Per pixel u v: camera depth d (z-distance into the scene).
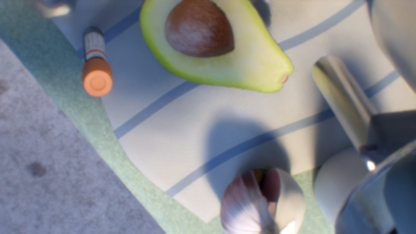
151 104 0.658
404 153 0.270
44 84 0.645
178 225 0.700
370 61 0.669
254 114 0.673
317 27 0.653
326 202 0.679
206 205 0.696
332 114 0.681
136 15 0.632
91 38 0.606
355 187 0.280
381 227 0.270
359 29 0.658
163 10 0.599
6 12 0.619
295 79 0.666
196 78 0.621
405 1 0.594
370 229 0.273
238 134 0.677
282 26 0.649
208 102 0.664
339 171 0.676
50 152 1.636
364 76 0.673
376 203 0.272
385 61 0.670
